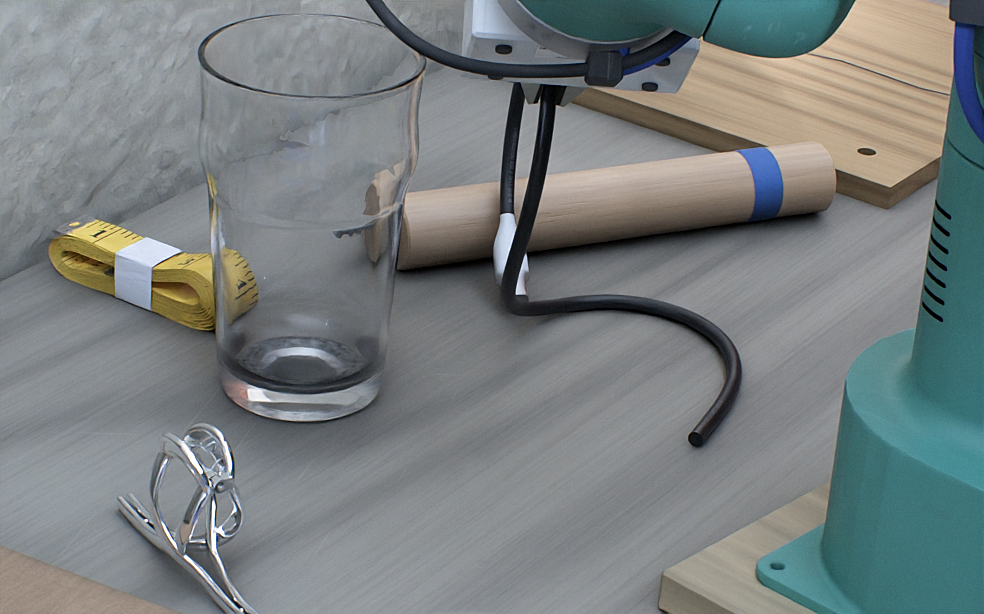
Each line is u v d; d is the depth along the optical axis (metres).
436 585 0.993
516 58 0.981
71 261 1.195
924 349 0.931
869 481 0.933
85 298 1.178
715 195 1.262
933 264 0.920
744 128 1.365
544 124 1.083
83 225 1.193
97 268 1.188
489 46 0.970
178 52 1.262
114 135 1.241
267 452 1.071
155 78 1.253
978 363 0.909
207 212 1.264
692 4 0.872
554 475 1.070
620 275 1.233
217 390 1.113
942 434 0.923
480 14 0.962
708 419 1.104
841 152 1.346
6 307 1.166
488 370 1.144
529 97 1.085
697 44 0.968
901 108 1.403
